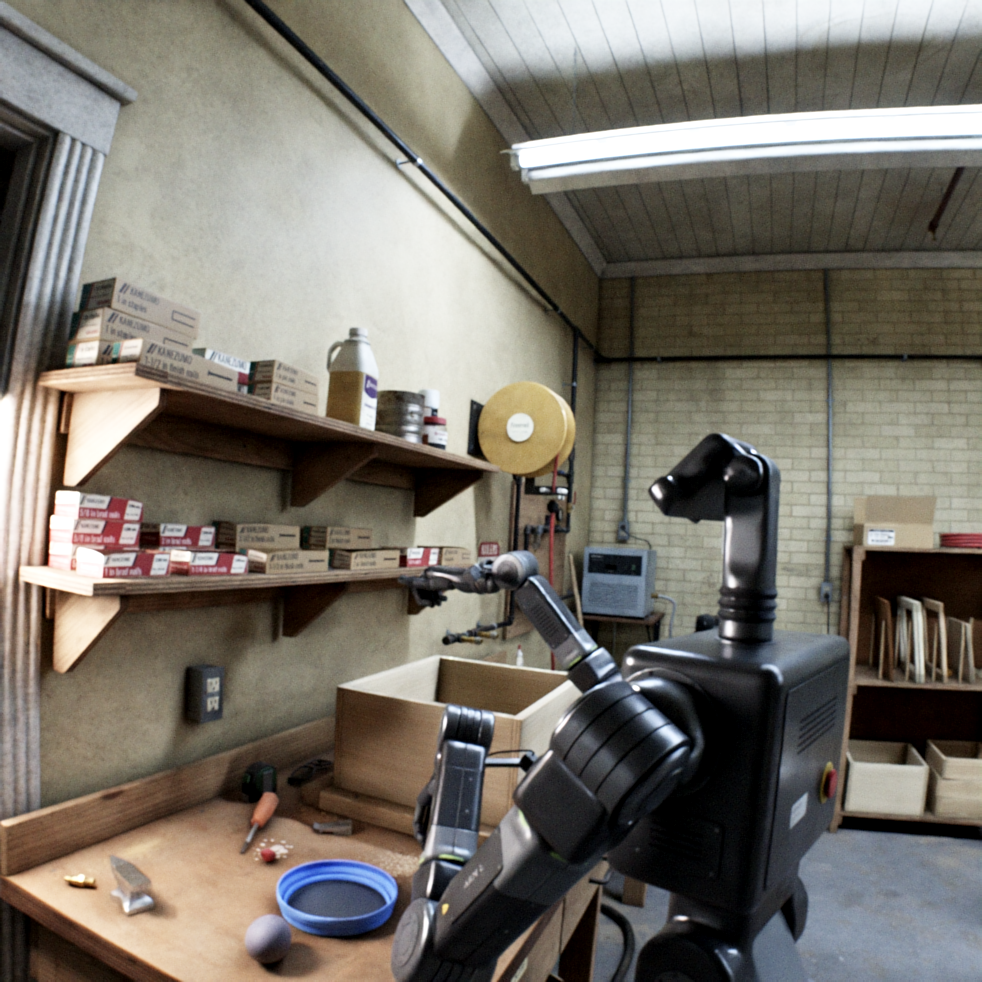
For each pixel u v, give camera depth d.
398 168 1.970
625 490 4.105
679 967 0.589
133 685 1.137
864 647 3.475
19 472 0.919
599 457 4.208
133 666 1.139
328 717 1.638
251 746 1.363
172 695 1.224
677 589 3.943
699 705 0.586
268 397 1.149
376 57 1.822
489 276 2.648
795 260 3.842
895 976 1.831
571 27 2.134
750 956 0.589
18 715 0.902
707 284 4.064
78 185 0.982
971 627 3.174
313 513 1.653
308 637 1.634
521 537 2.992
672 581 3.959
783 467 3.790
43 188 0.935
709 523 3.916
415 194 2.078
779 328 3.875
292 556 1.288
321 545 1.559
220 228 1.321
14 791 0.887
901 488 3.526
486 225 2.609
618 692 0.556
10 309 0.913
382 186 1.896
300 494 1.527
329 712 1.712
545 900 0.566
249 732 1.426
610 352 4.253
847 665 0.735
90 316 0.935
